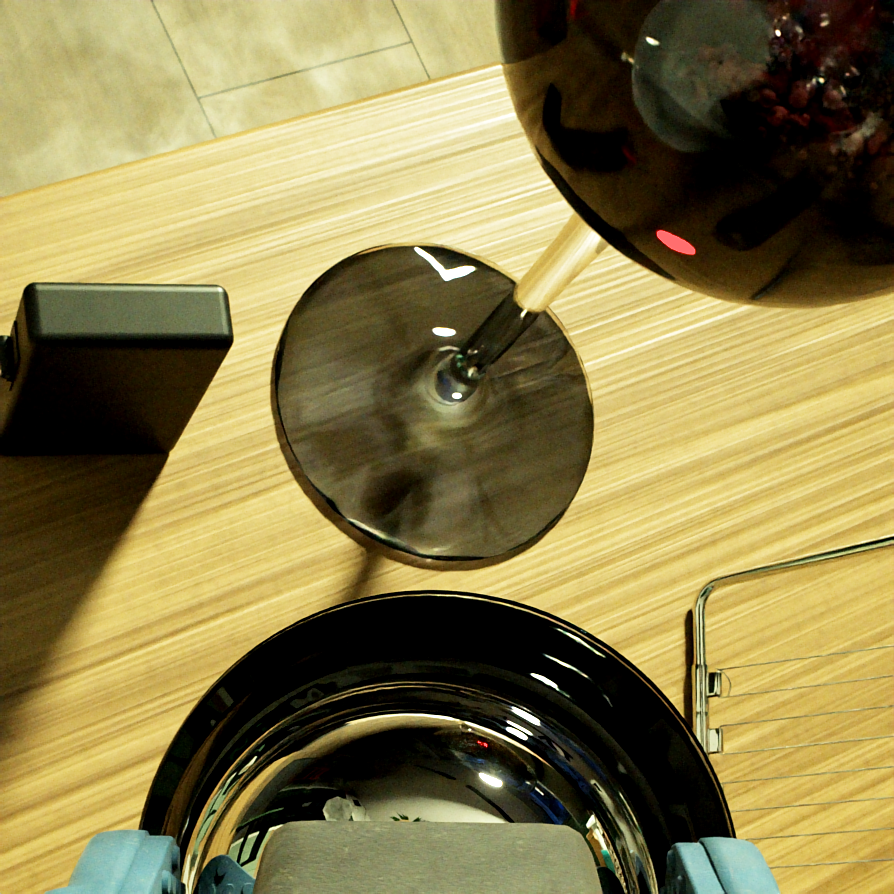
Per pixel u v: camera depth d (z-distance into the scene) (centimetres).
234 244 38.7
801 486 42.2
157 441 36.3
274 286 38.8
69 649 35.7
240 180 39.1
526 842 13.2
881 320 43.9
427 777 20.2
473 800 20.1
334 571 37.9
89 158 120.1
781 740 40.6
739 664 40.6
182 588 36.7
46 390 32.8
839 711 38.0
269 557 37.5
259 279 38.7
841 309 43.6
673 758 23.1
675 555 40.7
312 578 37.7
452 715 21.4
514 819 20.1
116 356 31.7
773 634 41.1
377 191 40.1
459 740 20.7
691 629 40.4
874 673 41.7
